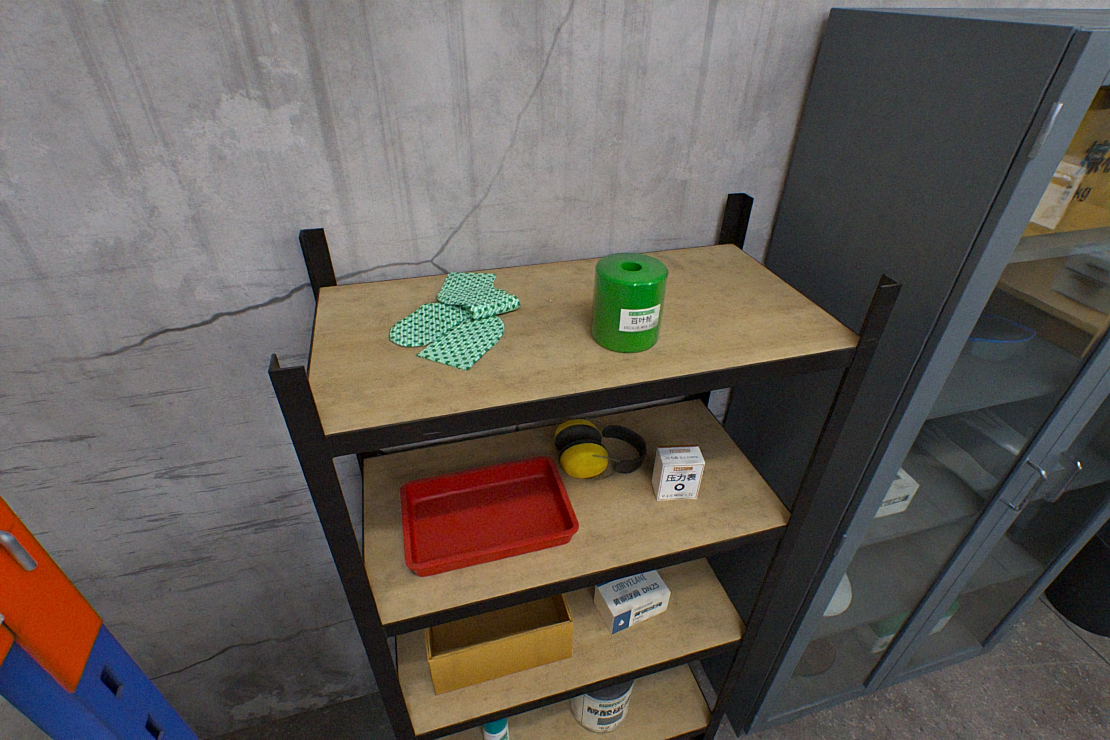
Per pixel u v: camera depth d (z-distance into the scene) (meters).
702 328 0.846
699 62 0.928
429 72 0.827
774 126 1.031
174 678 1.431
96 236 0.826
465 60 0.831
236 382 1.019
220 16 0.725
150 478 1.082
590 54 0.875
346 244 0.935
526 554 0.979
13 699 0.339
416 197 0.923
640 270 0.753
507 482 1.110
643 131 0.968
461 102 0.862
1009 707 1.723
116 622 1.267
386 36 0.787
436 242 0.976
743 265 1.033
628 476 1.136
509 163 0.934
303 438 0.626
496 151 0.918
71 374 0.929
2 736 0.963
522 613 1.305
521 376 0.737
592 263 1.030
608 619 1.269
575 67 0.879
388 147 0.869
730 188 1.079
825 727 1.669
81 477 1.040
